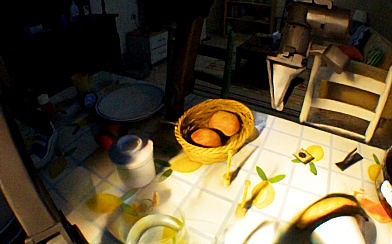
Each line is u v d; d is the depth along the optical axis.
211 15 4.555
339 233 0.286
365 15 2.872
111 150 0.455
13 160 0.214
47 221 0.229
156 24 2.781
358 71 1.721
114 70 2.275
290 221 0.406
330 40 3.107
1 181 0.201
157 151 0.584
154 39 2.769
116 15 2.023
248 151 0.585
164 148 0.586
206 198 0.462
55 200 0.432
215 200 0.458
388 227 0.355
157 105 0.729
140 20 2.982
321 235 0.307
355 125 1.924
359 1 2.969
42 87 0.503
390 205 0.356
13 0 1.375
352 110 0.824
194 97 0.825
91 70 2.005
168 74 1.147
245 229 0.398
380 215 0.385
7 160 0.209
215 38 4.392
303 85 2.619
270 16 3.947
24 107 0.457
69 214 0.407
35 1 1.573
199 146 0.536
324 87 1.983
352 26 3.263
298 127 0.673
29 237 0.211
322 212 0.386
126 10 2.684
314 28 0.338
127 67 2.849
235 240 0.379
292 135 0.640
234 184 0.494
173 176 0.513
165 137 0.633
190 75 0.602
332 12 0.307
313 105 0.882
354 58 2.245
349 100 1.902
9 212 0.362
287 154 0.572
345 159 0.506
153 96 0.795
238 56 2.478
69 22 1.782
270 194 0.467
